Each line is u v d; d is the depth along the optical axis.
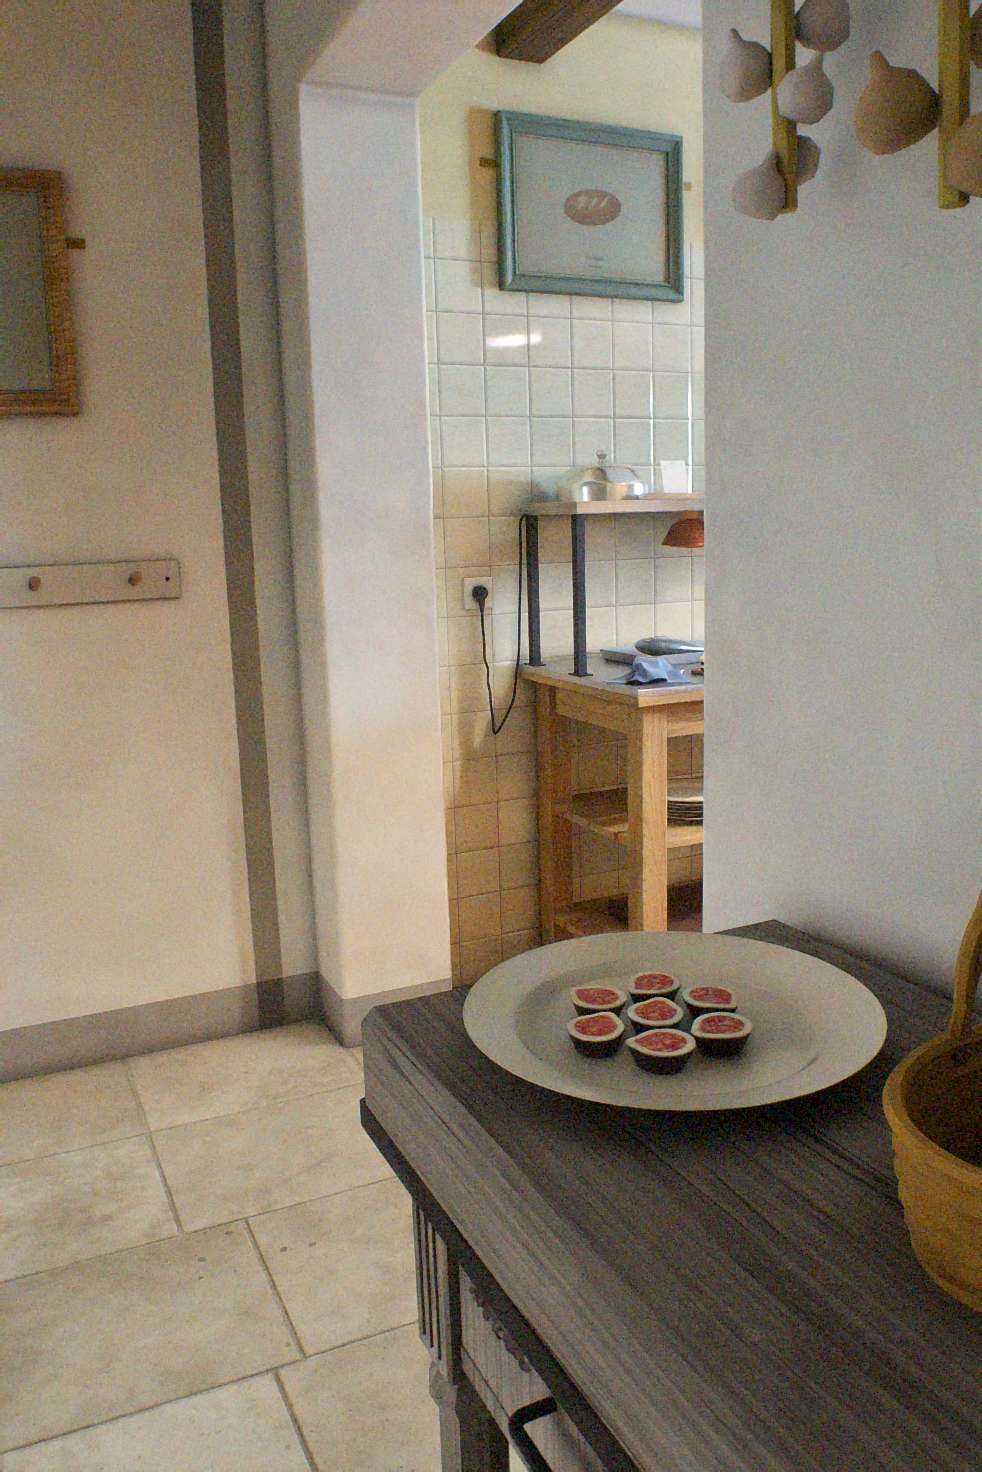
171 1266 1.996
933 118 0.793
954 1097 0.698
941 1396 0.521
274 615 2.805
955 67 0.769
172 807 2.771
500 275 2.906
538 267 2.945
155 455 2.624
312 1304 1.889
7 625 2.545
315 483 2.585
